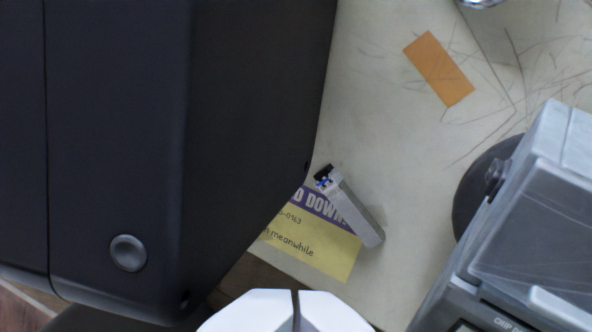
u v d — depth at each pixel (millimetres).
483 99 337
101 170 204
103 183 206
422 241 390
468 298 270
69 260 222
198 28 184
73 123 201
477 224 287
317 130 390
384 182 384
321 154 396
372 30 348
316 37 316
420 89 350
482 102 338
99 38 188
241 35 218
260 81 249
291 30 272
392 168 378
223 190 239
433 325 306
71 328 1627
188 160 200
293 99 303
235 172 247
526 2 309
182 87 186
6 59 201
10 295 2375
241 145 246
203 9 184
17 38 197
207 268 244
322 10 314
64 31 190
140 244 209
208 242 238
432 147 361
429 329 312
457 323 285
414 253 396
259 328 198
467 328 282
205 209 226
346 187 392
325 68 352
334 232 416
